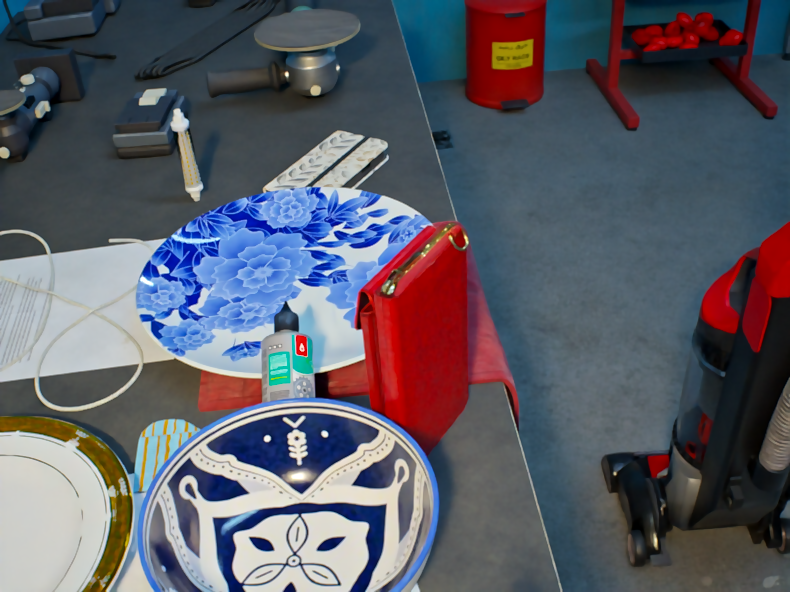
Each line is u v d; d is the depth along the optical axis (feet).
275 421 2.096
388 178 3.395
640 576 5.219
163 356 2.628
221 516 2.045
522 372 6.738
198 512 2.009
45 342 2.716
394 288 1.830
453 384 2.229
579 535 5.496
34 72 4.010
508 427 2.312
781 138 9.461
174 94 3.817
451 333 2.117
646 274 7.629
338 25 3.842
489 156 9.481
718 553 5.303
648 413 6.302
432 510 1.806
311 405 2.081
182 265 2.857
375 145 3.483
